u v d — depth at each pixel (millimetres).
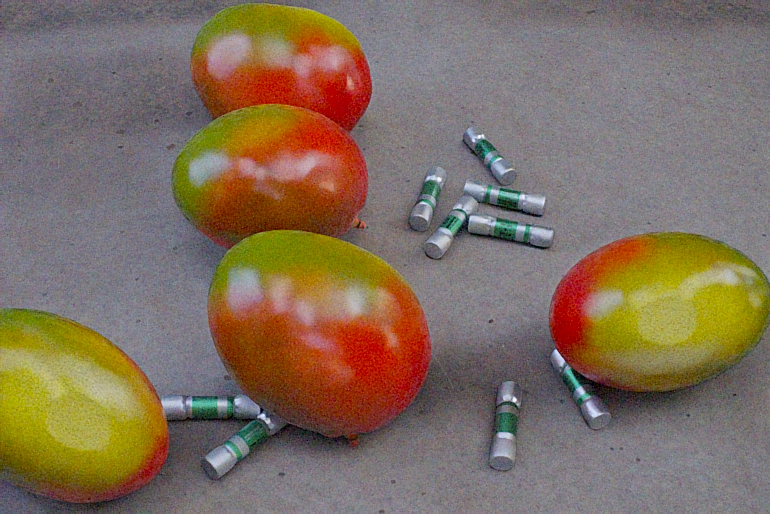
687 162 824
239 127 691
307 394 584
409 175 805
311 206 687
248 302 581
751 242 762
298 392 583
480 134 819
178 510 598
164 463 581
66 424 534
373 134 838
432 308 711
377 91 878
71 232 755
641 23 964
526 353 685
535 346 689
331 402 587
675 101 880
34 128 838
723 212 784
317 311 579
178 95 870
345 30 790
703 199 794
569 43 936
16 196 781
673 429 644
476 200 780
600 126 853
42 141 826
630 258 614
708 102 881
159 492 606
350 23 949
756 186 806
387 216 773
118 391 549
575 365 631
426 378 669
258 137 685
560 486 614
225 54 769
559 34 945
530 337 695
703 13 981
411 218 757
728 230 770
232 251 604
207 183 677
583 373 634
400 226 766
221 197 675
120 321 697
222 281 594
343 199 703
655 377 610
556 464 625
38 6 966
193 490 608
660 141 841
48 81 882
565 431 642
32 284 718
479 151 812
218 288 594
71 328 563
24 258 736
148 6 966
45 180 794
